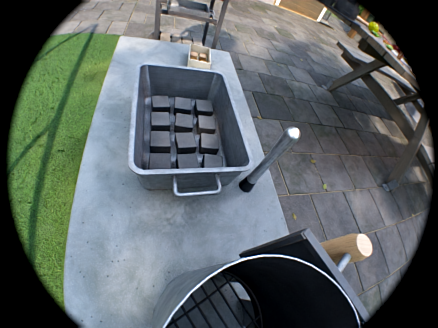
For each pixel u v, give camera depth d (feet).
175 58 2.129
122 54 1.920
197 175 1.126
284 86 5.548
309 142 4.448
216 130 1.681
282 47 7.333
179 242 1.125
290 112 4.899
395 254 3.429
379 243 3.472
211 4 3.927
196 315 0.944
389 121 6.898
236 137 1.359
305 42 8.771
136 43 2.100
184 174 1.079
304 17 12.484
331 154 4.495
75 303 0.800
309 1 11.560
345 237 0.625
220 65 2.309
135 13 5.685
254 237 1.273
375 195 4.180
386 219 3.876
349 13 2.430
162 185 1.179
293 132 0.917
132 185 1.225
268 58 6.311
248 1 10.292
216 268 0.410
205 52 2.231
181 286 0.486
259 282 0.741
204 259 1.113
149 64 1.423
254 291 0.841
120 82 1.686
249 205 1.391
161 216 1.175
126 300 0.890
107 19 5.068
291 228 3.098
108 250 0.990
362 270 3.027
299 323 0.576
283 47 7.369
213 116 1.764
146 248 1.055
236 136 1.359
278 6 11.836
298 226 3.155
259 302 0.829
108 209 1.103
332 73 7.513
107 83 1.636
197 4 3.689
